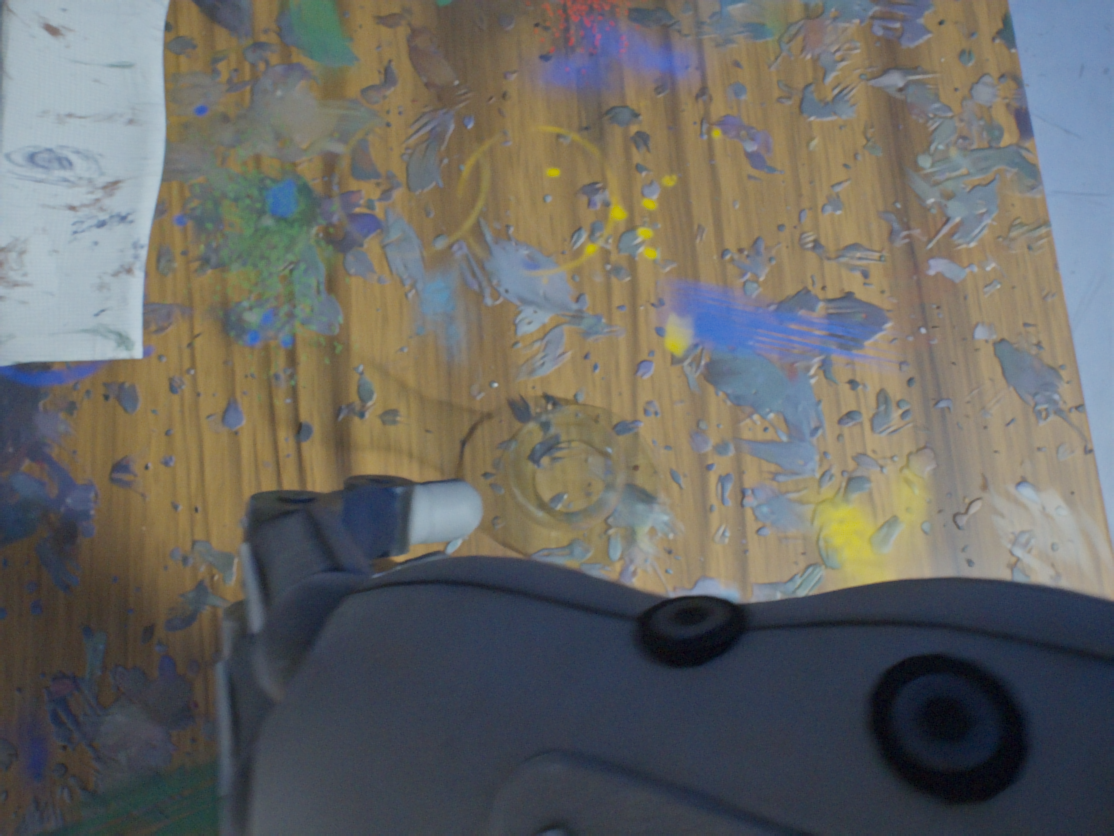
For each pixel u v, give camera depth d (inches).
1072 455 14.08
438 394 14.87
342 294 15.30
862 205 15.05
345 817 2.45
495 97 15.82
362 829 2.41
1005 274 14.68
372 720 2.47
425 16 16.20
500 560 2.80
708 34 15.80
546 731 2.19
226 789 3.27
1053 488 14.00
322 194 15.67
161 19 16.41
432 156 15.68
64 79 15.59
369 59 16.11
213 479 14.83
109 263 15.57
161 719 14.15
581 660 2.29
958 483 14.10
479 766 2.23
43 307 15.29
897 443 14.28
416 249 15.37
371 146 15.78
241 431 14.95
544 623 2.43
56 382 15.30
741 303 14.86
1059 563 13.79
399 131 15.81
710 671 2.13
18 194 15.15
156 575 14.58
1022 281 14.65
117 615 14.50
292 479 14.75
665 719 2.08
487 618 2.50
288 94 16.07
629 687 2.18
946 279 14.73
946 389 14.39
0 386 15.35
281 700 2.81
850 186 15.12
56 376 15.32
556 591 2.56
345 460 14.75
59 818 13.96
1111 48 52.75
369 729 2.47
